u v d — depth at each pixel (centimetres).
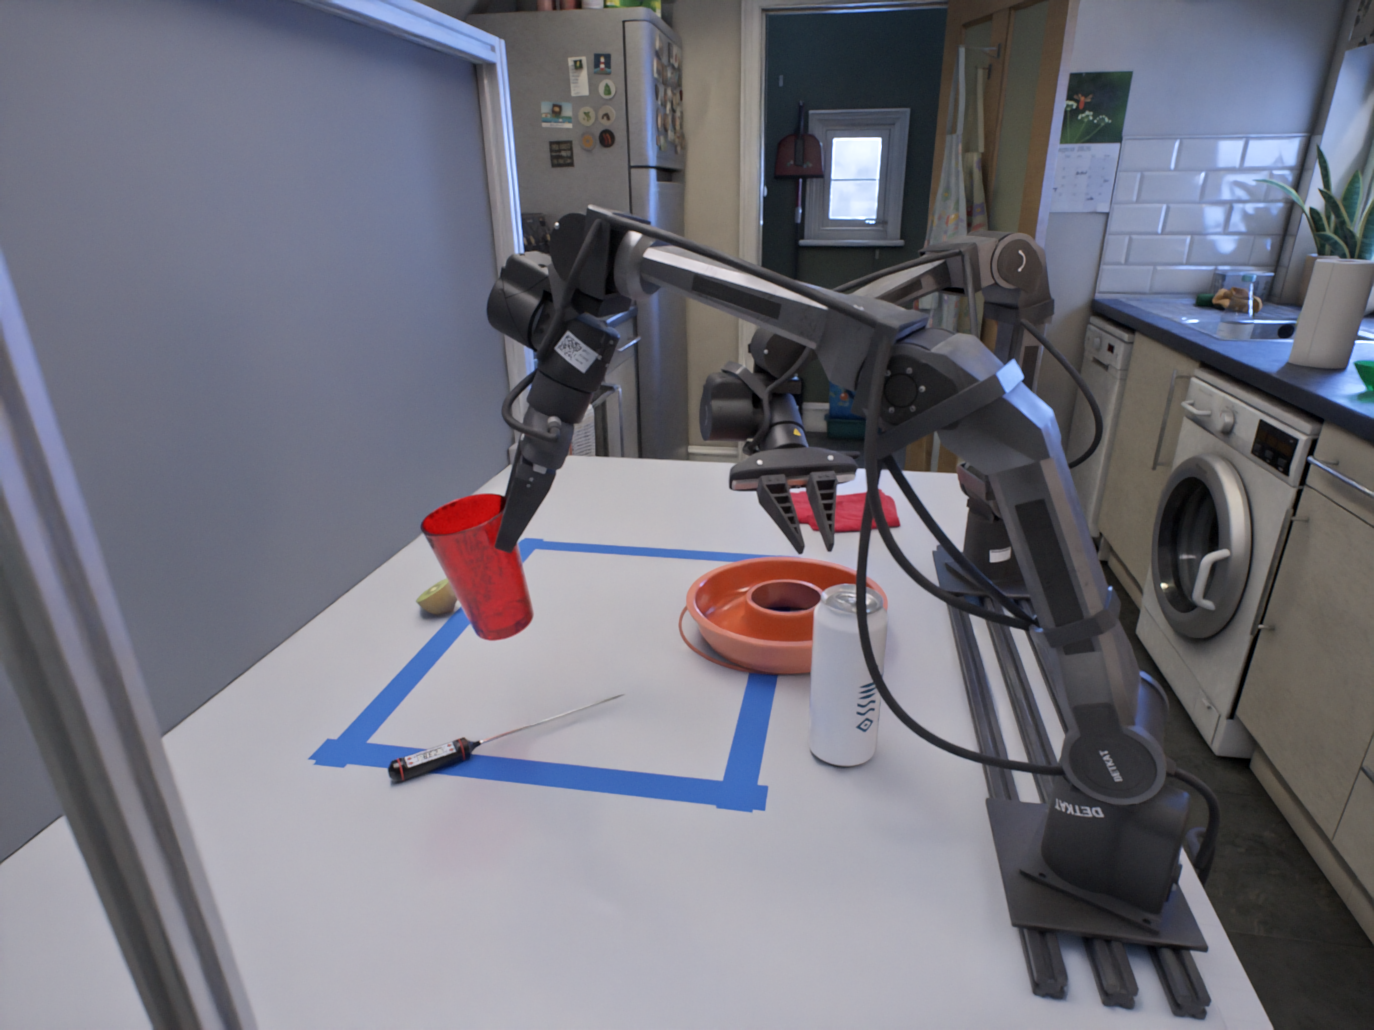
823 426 463.1
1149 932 54.8
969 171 286.4
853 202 418.2
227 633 87.6
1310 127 273.0
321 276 99.6
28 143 63.5
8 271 62.5
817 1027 51.5
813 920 59.0
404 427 120.6
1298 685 162.2
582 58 269.0
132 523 74.9
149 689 77.9
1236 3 263.4
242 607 89.6
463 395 138.8
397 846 66.1
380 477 115.1
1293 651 164.6
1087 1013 52.2
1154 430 243.1
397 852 65.4
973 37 286.6
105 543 72.3
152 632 77.9
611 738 79.0
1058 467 50.4
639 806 70.2
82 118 67.8
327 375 101.9
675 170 327.6
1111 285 301.1
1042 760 72.4
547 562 117.1
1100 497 287.1
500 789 72.3
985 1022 51.7
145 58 73.4
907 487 52.9
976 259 84.9
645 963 55.8
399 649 94.9
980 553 103.3
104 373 71.2
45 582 19.6
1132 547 255.3
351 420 107.5
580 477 152.4
